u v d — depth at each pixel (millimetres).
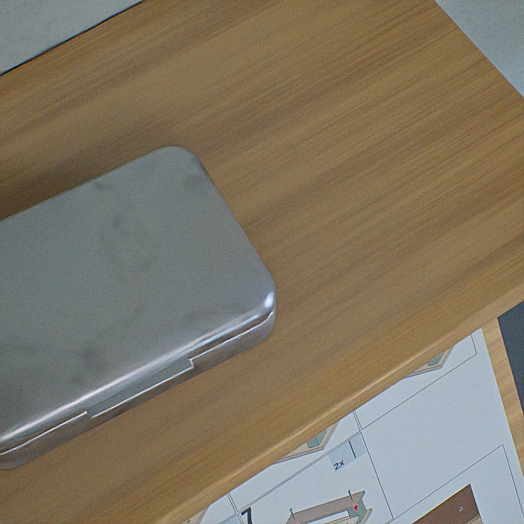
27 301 415
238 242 426
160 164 440
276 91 491
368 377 436
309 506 801
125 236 427
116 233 427
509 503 898
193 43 502
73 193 435
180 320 412
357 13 510
